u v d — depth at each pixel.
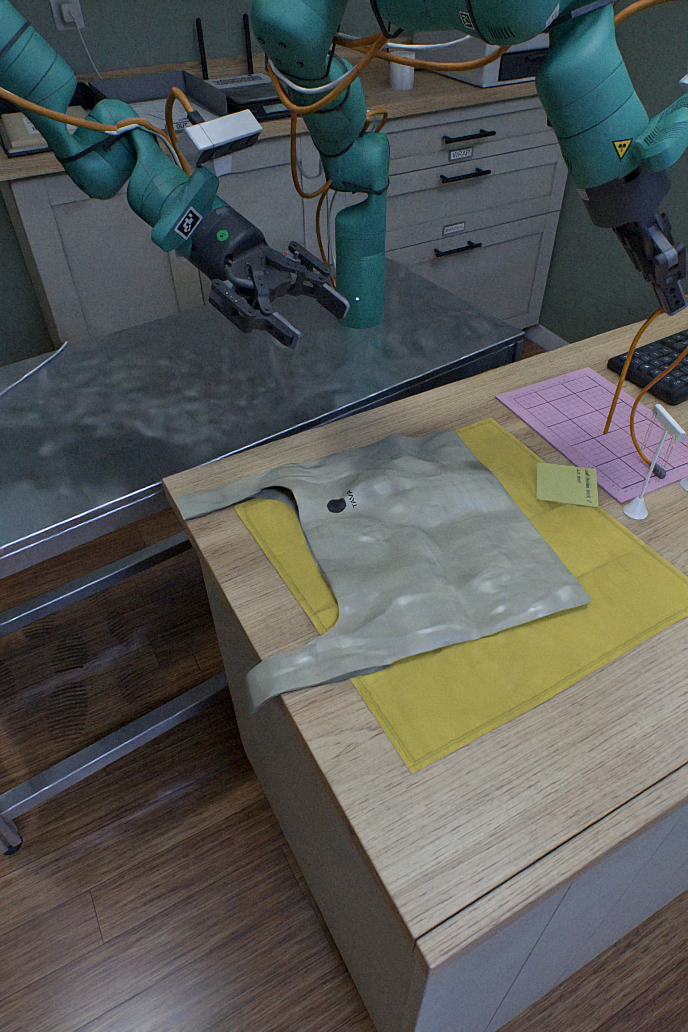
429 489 0.859
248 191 1.778
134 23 1.771
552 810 0.586
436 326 1.333
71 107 1.716
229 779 1.398
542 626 0.727
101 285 1.741
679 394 1.010
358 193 1.923
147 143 0.745
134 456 1.047
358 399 1.153
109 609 1.724
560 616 0.737
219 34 1.877
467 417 1.006
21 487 0.997
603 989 1.130
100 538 1.909
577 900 0.664
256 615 0.743
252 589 0.770
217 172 0.693
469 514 0.849
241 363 1.241
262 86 1.776
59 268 1.661
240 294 0.731
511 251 2.335
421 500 0.850
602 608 0.744
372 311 1.312
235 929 1.200
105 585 1.633
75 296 1.718
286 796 1.040
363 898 0.758
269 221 1.855
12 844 1.278
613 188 0.621
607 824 0.577
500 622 0.723
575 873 0.556
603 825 0.577
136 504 1.003
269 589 0.770
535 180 2.204
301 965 1.160
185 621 1.694
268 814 1.346
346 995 1.128
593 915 0.796
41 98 0.703
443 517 0.840
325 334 1.315
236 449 1.057
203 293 1.878
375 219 1.187
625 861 0.663
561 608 0.731
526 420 0.994
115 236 1.686
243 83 1.826
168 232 0.692
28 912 1.223
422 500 0.850
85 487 0.996
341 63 0.884
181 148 0.655
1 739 1.469
